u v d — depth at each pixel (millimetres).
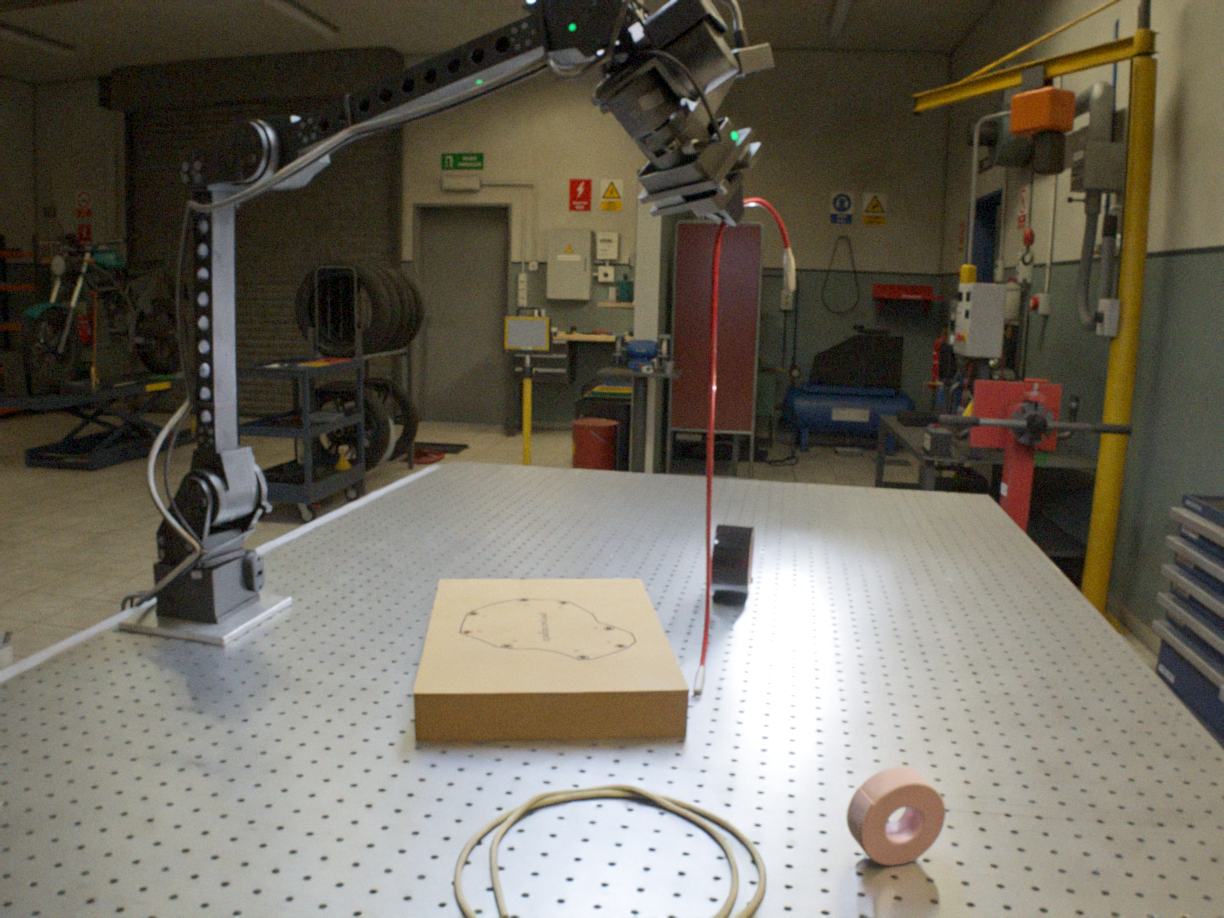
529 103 7968
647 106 755
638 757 798
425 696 807
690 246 6059
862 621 1151
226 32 7196
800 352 7979
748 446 7151
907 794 628
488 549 1436
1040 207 4959
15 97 8450
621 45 768
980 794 736
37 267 9027
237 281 8627
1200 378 3042
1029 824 688
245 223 8525
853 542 1528
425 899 593
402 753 791
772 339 7998
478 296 8507
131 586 3768
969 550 1490
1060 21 4582
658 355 5888
